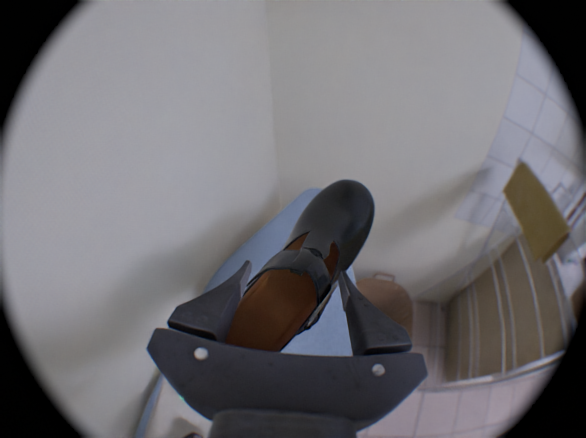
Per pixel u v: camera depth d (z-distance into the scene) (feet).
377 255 3.305
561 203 1.199
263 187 2.409
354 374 0.226
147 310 0.991
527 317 1.291
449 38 0.971
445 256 2.784
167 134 0.941
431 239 2.656
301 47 1.522
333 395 0.196
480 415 1.673
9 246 0.225
